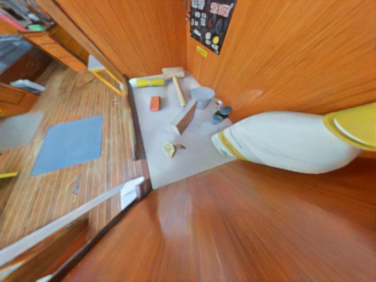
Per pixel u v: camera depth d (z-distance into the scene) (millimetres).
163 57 364
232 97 237
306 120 65
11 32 1790
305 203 66
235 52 175
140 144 235
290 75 118
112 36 264
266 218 64
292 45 106
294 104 127
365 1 65
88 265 70
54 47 1383
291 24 100
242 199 89
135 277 54
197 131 274
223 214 78
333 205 59
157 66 392
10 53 1525
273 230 56
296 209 64
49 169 918
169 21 269
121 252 72
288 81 122
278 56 121
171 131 273
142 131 273
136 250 70
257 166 150
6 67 1418
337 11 76
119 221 116
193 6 221
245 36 147
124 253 71
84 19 222
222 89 262
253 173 132
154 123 288
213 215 80
